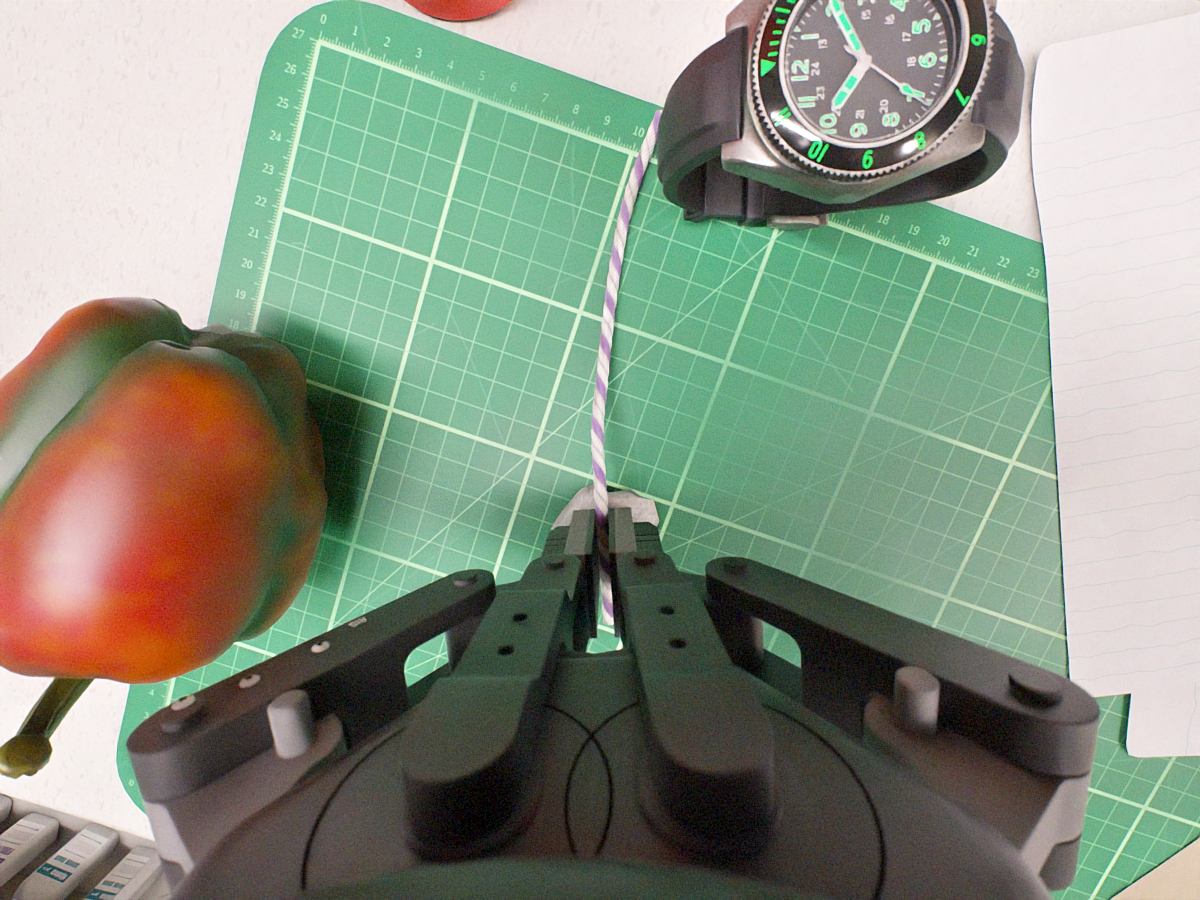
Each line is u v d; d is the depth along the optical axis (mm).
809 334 159
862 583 170
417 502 170
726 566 100
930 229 153
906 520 167
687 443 165
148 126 157
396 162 154
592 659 77
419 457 168
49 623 99
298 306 161
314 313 162
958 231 153
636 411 164
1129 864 183
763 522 168
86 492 100
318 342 163
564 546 132
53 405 108
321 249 159
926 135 88
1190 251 152
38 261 164
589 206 155
